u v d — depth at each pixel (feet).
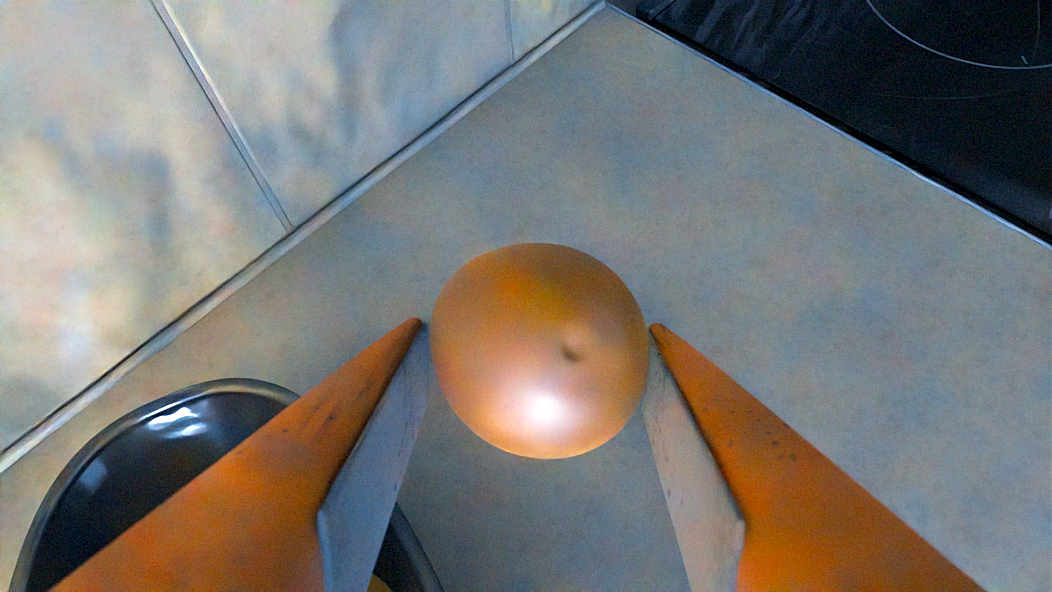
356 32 0.954
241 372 0.986
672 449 0.421
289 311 1.032
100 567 0.242
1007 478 0.866
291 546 0.269
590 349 0.462
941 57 1.305
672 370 0.458
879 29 1.350
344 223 1.110
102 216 0.835
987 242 1.039
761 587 0.268
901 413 0.914
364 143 1.095
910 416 0.911
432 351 0.508
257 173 0.978
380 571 0.786
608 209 1.101
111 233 0.857
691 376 0.435
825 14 1.378
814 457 0.331
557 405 0.460
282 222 1.070
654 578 0.826
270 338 1.011
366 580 0.361
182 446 0.821
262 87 0.894
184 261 0.967
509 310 0.462
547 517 0.867
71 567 0.749
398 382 0.436
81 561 0.762
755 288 1.017
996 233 1.047
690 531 0.369
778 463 0.324
